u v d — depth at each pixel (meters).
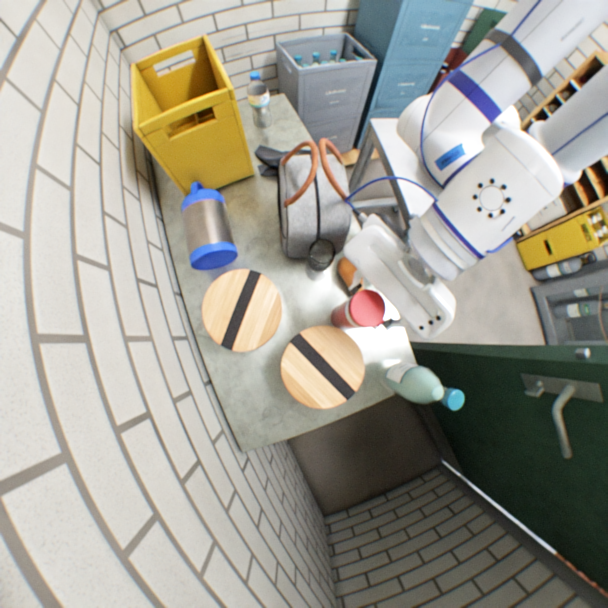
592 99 0.172
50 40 0.208
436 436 1.134
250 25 0.664
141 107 0.391
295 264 0.634
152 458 0.282
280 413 0.591
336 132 1.141
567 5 0.086
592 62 0.428
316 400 0.504
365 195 1.425
